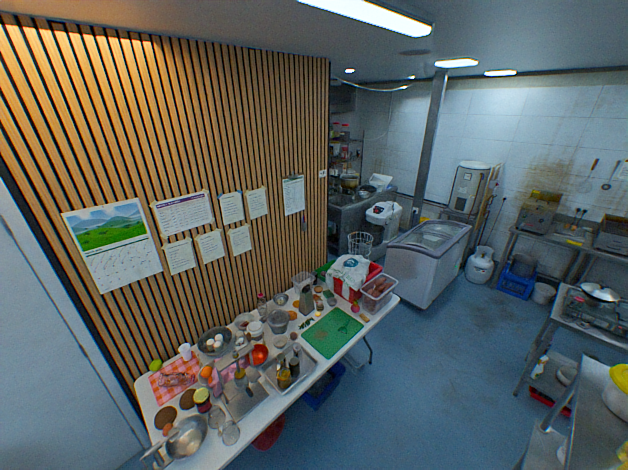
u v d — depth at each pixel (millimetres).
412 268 2854
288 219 2114
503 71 2667
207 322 1887
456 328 2802
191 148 1419
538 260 3415
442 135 3783
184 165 1422
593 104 2647
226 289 1895
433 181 4094
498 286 3344
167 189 1402
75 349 1346
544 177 3106
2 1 788
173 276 1587
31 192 1052
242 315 1961
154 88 1230
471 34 1231
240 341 1583
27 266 1117
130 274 1404
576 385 899
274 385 1478
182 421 1303
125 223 1312
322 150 2116
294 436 1911
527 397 2149
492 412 2048
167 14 917
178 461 1196
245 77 1507
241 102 1540
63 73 1009
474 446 1848
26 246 1085
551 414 1111
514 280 3191
